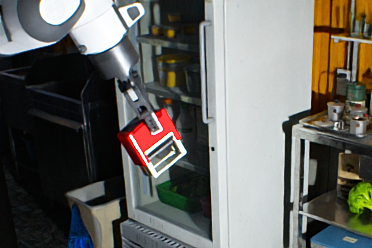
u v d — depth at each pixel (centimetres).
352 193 252.3
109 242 302.2
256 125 245.1
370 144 225.0
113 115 318.1
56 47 429.0
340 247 268.0
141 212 279.7
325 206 265.1
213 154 234.1
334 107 248.9
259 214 263.9
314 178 309.0
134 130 102.6
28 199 383.0
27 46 87.2
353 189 254.1
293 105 260.7
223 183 239.7
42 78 339.9
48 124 330.1
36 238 334.0
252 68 233.4
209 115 228.4
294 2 241.5
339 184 270.2
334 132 236.4
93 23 91.5
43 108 328.5
